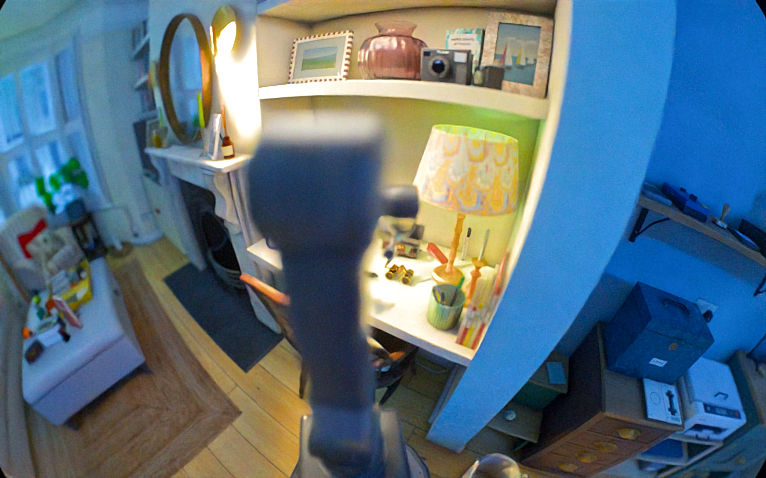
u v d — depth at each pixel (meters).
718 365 0.446
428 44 0.746
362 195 0.144
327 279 0.190
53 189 1.366
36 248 1.086
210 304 1.730
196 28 0.798
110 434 0.729
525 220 0.501
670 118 0.435
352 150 0.144
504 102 0.492
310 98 1.079
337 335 0.222
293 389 1.271
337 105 1.044
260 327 1.611
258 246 1.054
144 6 1.320
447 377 1.375
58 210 1.620
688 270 0.546
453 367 1.412
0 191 0.817
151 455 0.744
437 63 0.556
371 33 0.815
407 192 0.516
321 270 0.186
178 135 1.300
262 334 1.564
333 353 0.236
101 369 0.817
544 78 0.524
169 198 1.830
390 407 1.219
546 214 0.391
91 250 1.904
